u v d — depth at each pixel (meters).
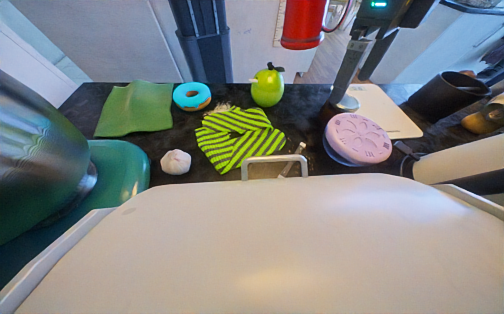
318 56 2.473
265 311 0.066
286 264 0.080
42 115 0.130
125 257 0.081
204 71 0.704
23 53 0.277
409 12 0.170
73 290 0.070
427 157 0.247
